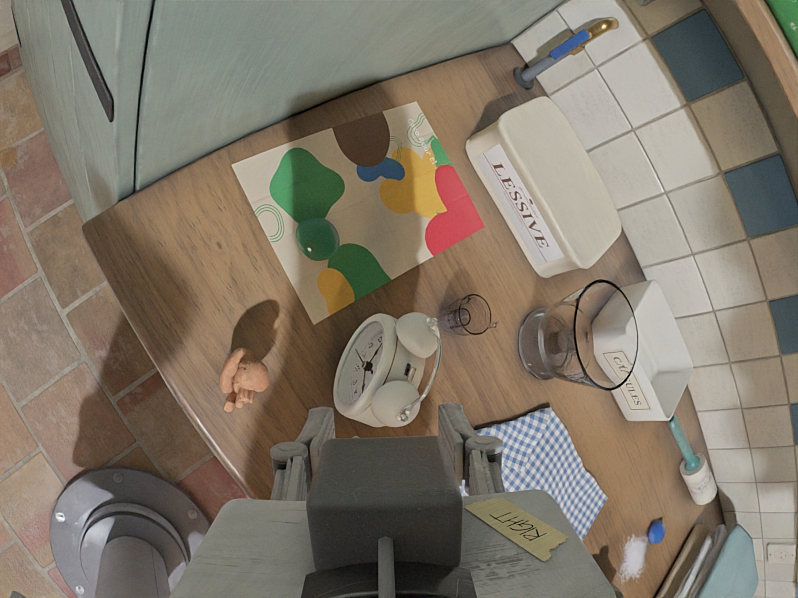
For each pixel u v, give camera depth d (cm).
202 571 9.1
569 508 56.6
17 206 102.2
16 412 94.5
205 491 116.5
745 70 43.2
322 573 9.1
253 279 43.0
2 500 86.4
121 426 109.0
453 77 59.2
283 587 8.8
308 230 44.1
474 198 56.9
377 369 36.9
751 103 44.4
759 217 51.3
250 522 11.5
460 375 51.7
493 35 59.3
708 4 41.8
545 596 8.1
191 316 39.8
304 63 36.7
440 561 9.3
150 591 66.9
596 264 66.1
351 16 32.4
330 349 45.4
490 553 10.0
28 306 101.1
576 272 63.6
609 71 58.1
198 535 108.7
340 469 10.5
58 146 76.8
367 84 52.9
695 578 61.7
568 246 53.3
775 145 44.5
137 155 34.0
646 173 62.7
